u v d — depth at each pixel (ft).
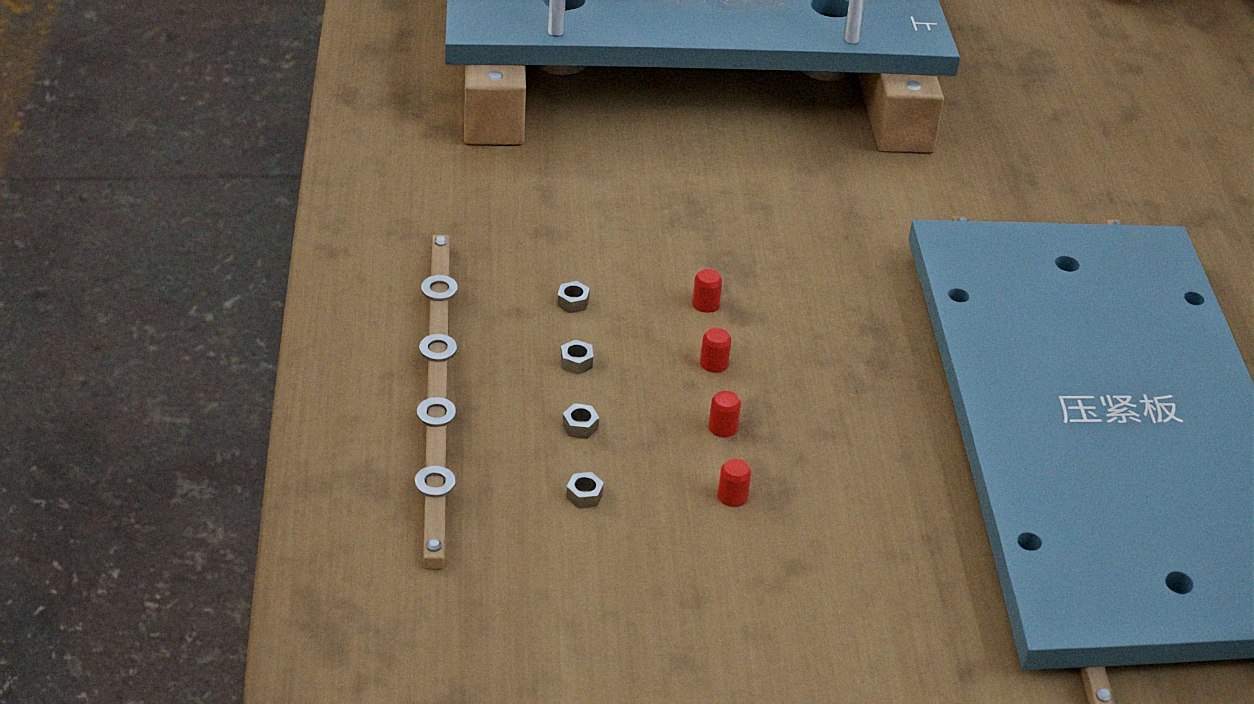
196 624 5.599
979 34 3.409
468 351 2.660
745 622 2.309
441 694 2.196
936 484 2.511
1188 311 2.728
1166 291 2.761
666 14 3.089
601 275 2.805
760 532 2.427
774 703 2.215
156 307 6.702
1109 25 3.475
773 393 2.631
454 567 2.350
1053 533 2.365
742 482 2.432
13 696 5.324
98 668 5.437
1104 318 2.702
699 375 2.650
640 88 3.194
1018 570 2.314
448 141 3.044
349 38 3.267
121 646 5.509
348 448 2.498
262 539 2.365
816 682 2.242
